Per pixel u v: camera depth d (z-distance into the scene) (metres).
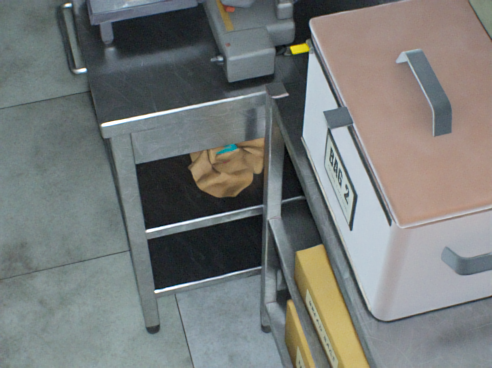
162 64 1.745
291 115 1.605
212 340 2.347
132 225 1.954
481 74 1.296
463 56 1.316
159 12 1.749
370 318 1.373
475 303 1.388
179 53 1.762
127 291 2.430
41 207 2.588
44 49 2.950
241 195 2.047
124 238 2.528
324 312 1.694
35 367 2.302
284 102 1.623
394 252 1.218
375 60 1.312
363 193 1.278
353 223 1.364
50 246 2.512
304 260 1.760
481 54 1.319
